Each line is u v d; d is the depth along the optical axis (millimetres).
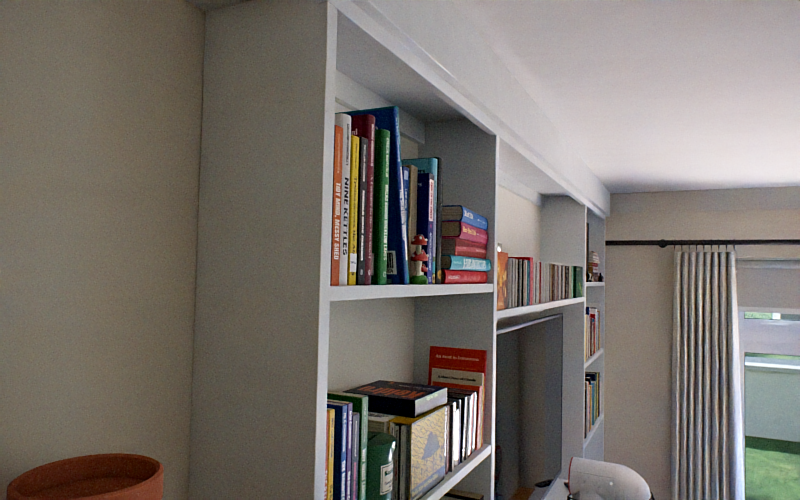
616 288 3196
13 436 541
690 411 2906
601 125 1755
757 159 2192
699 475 2874
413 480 917
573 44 1152
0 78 530
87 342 608
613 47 1163
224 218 726
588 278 2644
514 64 1267
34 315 558
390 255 895
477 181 1297
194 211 742
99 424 621
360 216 769
